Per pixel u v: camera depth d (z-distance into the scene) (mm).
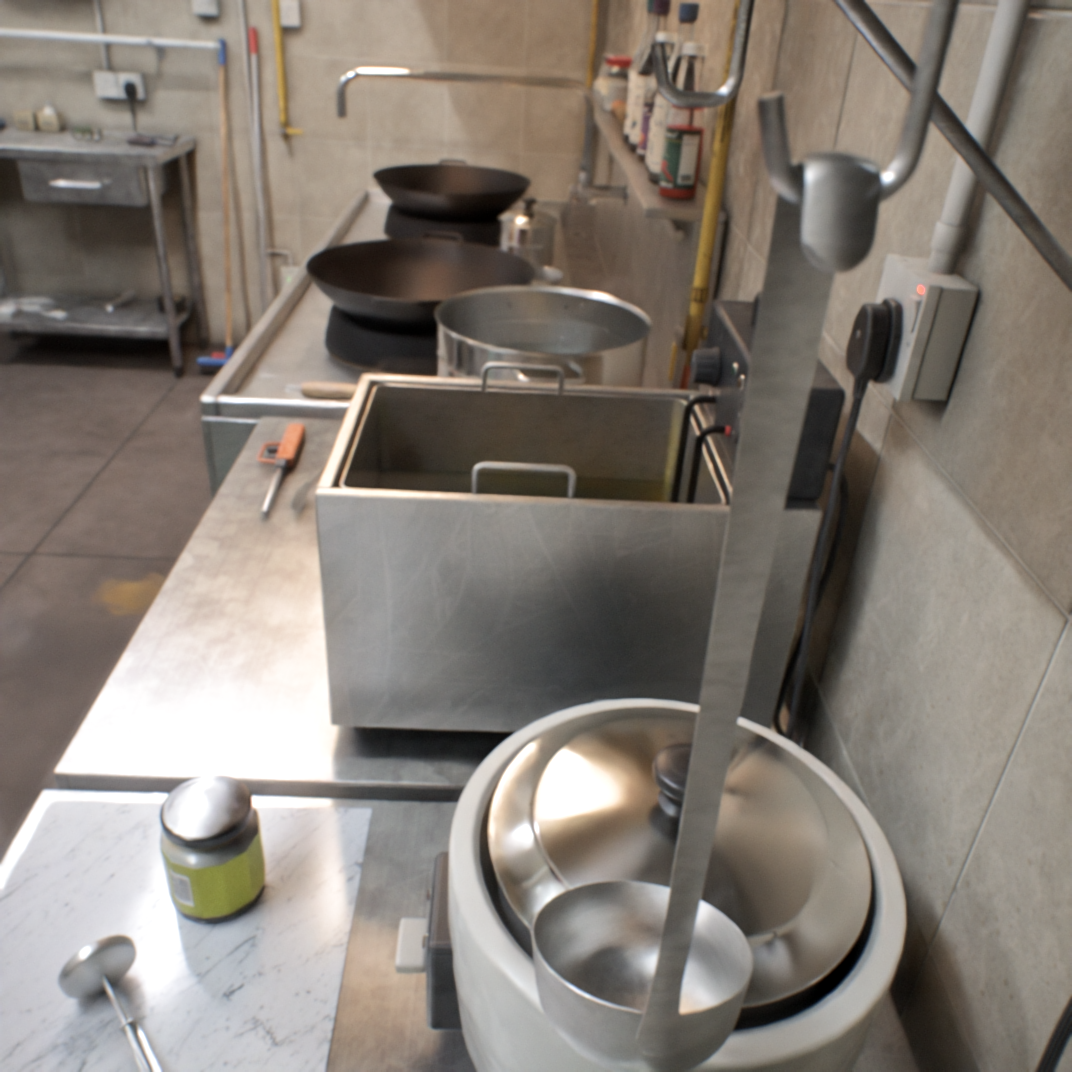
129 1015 656
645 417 1007
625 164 1737
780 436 253
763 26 1274
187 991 674
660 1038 333
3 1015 651
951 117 458
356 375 1769
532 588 815
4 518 2781
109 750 876
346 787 863
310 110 3665
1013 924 586
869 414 850
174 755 875
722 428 847
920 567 735
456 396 992
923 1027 698
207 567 1148
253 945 709
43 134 3535
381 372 1776
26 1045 634
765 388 248
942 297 658
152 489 2983
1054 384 566
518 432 1014
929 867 699
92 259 3941
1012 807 593
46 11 3481
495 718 889
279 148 3733
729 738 287
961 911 650
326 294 1766
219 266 3964
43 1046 634
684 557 802
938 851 686
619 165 1769
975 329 665
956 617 674
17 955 690
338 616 827
